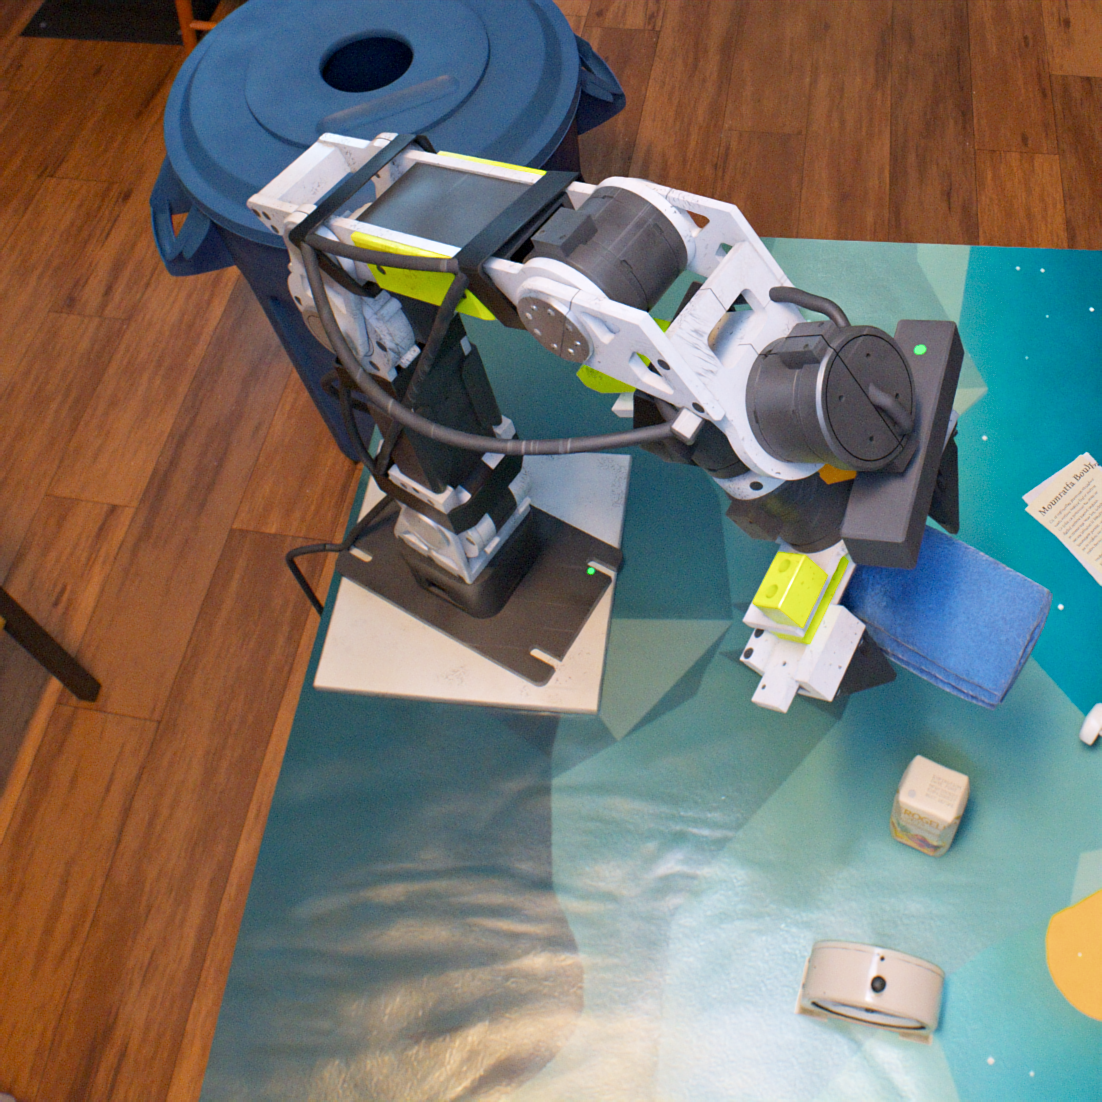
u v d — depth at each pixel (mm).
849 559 627
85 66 2792
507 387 1145
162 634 1853
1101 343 1190
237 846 1633
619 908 832
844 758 912
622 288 546
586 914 828
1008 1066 759
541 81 1691
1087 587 1012
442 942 810
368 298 699
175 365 2216
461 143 1602
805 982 754
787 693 593
